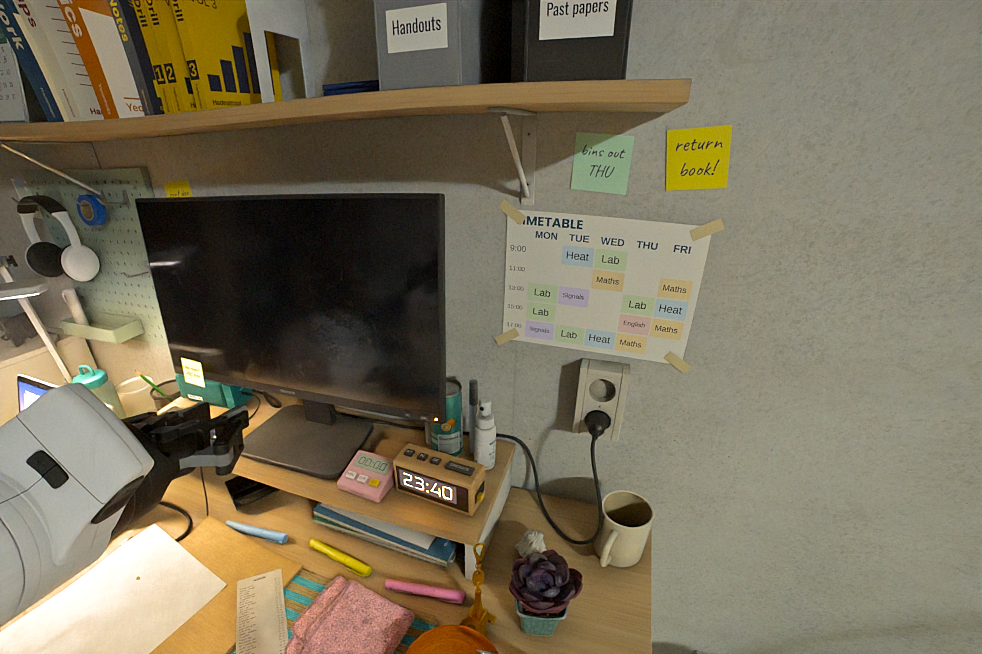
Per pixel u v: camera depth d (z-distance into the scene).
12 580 0.198
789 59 0.447
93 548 0.238
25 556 0.201
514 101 0.379
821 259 0.513
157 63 0.527
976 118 0.426
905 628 0.689
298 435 0.791
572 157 0.566
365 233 0.579
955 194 0.451
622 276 0.609
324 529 0.745
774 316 0.559
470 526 0.617
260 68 0.501
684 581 0.805
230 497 0.811
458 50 0.377
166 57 0.519
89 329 0.980
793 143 0.475
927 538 0.614
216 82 0.537
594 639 0.560
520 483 0.836
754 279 0.550
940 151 0.441
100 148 0.845
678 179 0.532
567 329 0.671
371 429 0.808
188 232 0.673
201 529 0.724
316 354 0.677
